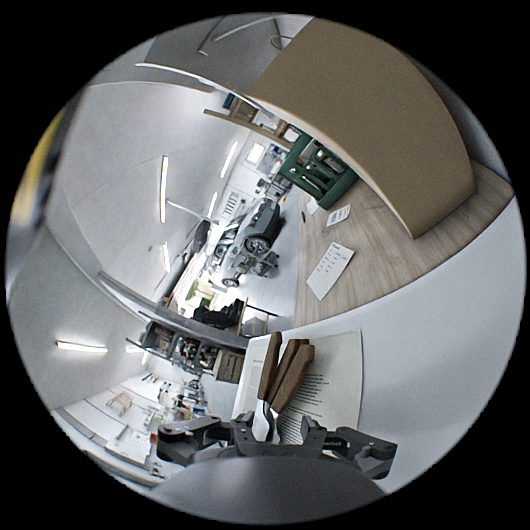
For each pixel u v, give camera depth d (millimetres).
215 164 3581
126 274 1986
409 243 176
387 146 91
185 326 1349
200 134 1892
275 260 3239
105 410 693
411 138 69
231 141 3404
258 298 3138
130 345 2693
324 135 106
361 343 115
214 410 2285
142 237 2124
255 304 3139
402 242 191
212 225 8414
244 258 4594
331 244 396
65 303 606
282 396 139
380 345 96
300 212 770
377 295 209
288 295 2039
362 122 82
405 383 56
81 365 730
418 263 152
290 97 78
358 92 55
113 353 1799
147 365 4563
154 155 1284
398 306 97
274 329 1941
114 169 805
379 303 118
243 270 2958
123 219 1403
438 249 121
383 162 107
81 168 389
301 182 444
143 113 601
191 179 2840
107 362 1525
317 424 79
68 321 637
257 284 3681
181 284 6097
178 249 4557
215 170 3894
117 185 988
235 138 3488
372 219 279
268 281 3047
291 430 109
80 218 650
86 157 374
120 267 1736
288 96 78
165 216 2646
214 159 3281
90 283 1065
